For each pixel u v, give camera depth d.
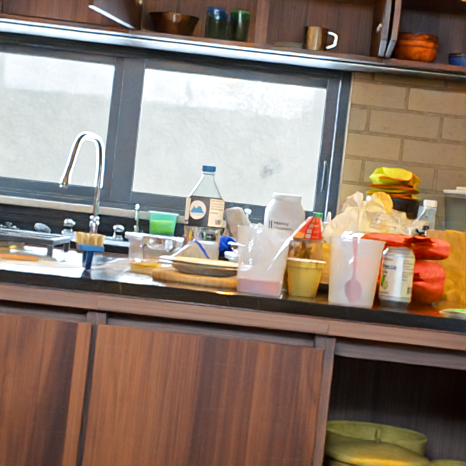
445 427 3.290
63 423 2.671
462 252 3.432
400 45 5.504
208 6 5.653
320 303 2.702
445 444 3.290
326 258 3.166
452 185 5.703
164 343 2.673
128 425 2.674
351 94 5.687
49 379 2.669
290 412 2.681
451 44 5.679
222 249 5.082
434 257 3.156
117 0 5.063
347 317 2.703
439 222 5.704
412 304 3.066
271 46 5.315
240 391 2.678
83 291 2.682
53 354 2.668
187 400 2.676
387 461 2.763
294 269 2.857
